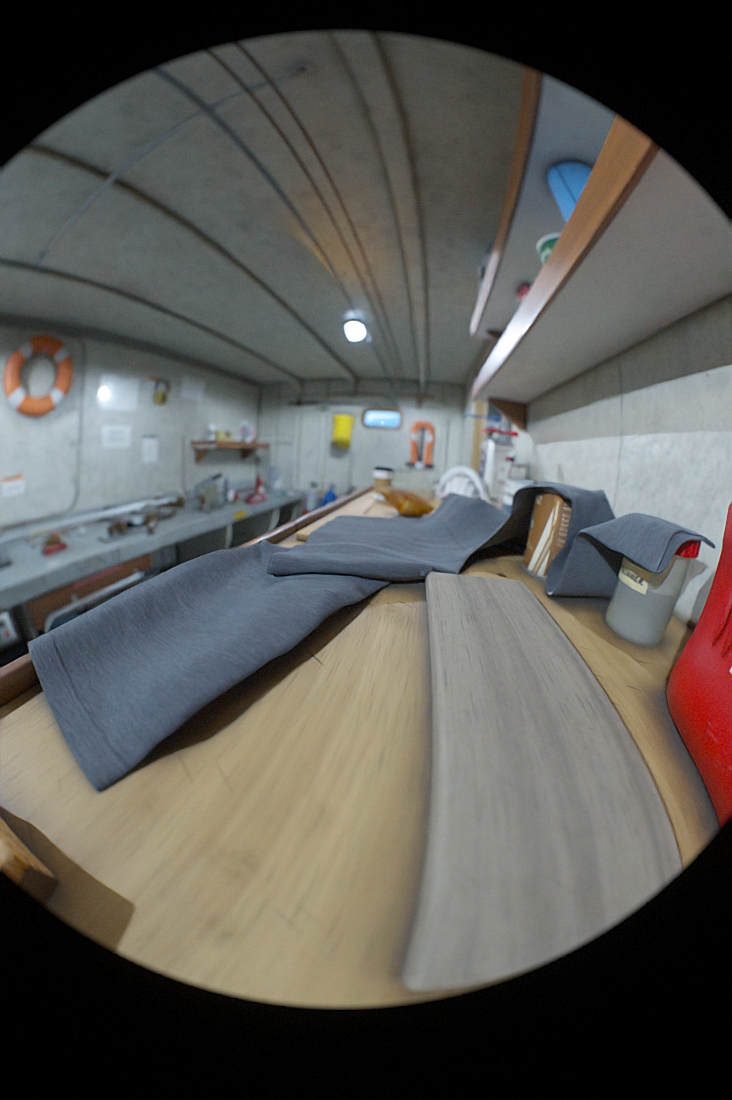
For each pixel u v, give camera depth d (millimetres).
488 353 1544
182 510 2041
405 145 240
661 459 233
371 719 131
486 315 745
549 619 196
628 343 252
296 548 347
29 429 881
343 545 347
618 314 201
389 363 2296
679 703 59
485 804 62
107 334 1213
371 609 254
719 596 56
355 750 110
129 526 1352
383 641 206
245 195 447
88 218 269
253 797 78
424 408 2790
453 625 198
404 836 62
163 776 75
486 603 231
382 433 2973
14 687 68
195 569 262
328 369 2622
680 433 183
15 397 696
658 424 231
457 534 467
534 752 81
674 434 197
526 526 392
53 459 1093
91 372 1206
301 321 1528
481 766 81
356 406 2988
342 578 286
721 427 100
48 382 921
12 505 841
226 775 86
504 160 205
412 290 1032
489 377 687
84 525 1249
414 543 442
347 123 184
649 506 267
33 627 646
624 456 335
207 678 131
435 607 226
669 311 118
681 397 166
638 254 80
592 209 73
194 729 108
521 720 102
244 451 3120
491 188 333
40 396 896
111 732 83
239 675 141
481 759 85
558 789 56
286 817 70
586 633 192
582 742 75
